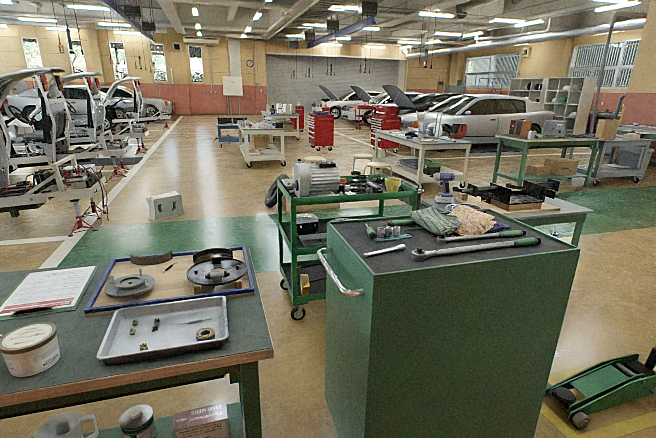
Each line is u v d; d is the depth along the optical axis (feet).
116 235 12.800
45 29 55.645
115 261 4.817
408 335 3.801
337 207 16.145
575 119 36.515
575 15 50.032
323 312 8.665
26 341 2.979
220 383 6.537
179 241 12.416
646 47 26.839
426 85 75.650
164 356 3.242
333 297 4.805
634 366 6.586
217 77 64.273
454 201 10.108
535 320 4.288
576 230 9.800
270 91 70.670
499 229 4.514
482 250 4.115
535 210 9.286
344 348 4.518
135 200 16.702
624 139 20.875
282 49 65.836
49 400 3.121
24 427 5.628
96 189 12.891
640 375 6.164
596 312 8.890
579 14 50.151
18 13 47.621
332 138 30.487
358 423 4.228
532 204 9.301
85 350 3.295
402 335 3.778
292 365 6.995
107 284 4.106
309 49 67.118
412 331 3.800
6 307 3.877
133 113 41.909
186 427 4.554
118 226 13.609
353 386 4.297
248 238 12.778
